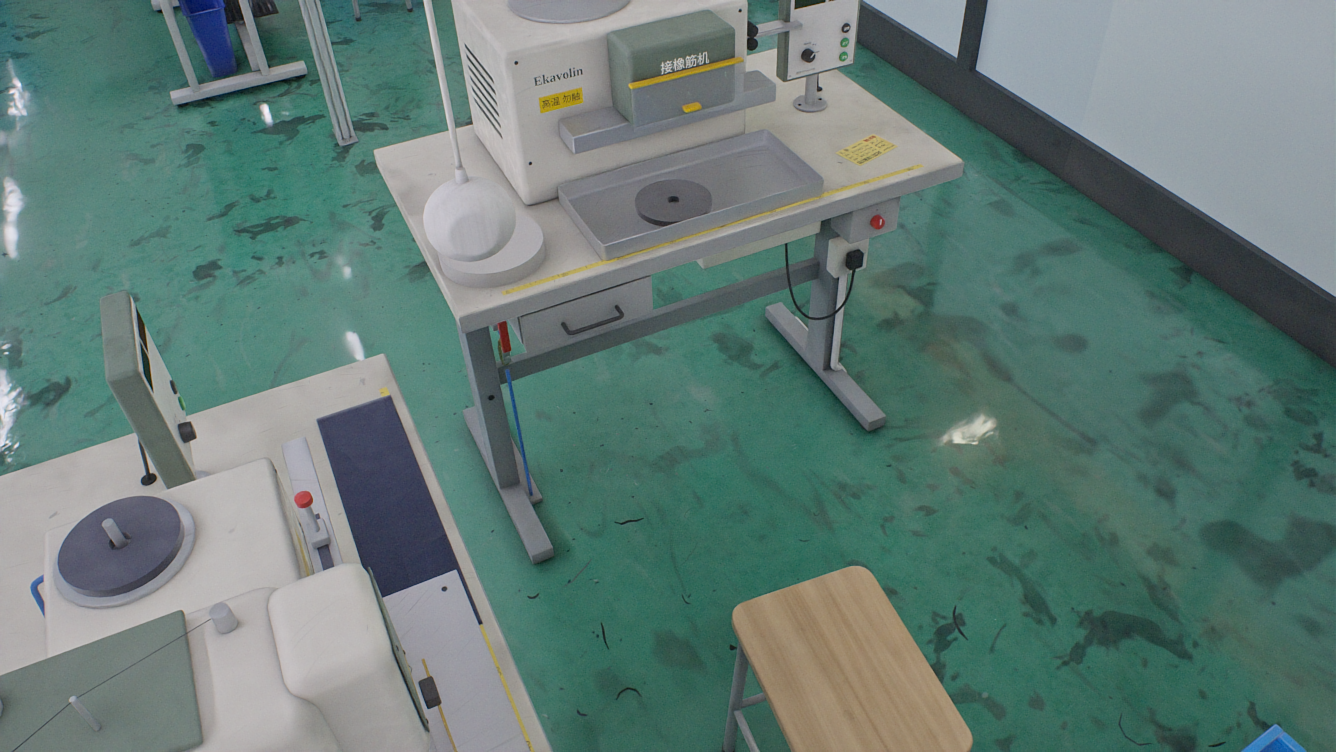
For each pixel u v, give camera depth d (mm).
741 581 2116
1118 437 2385
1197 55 2648
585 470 2363
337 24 4339
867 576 1563
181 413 1288
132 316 1182
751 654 1467
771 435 2428
